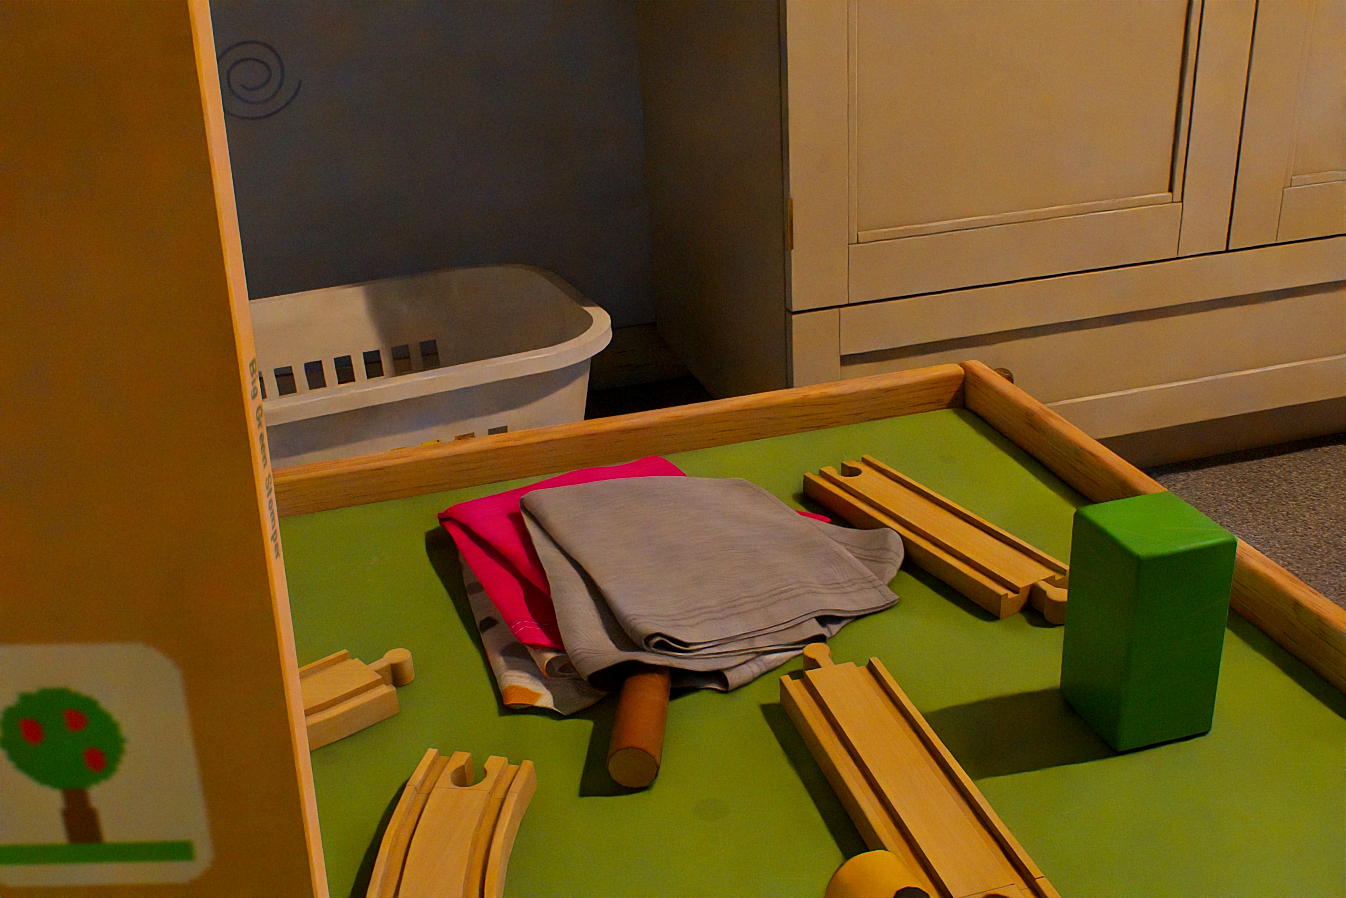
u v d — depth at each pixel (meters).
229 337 0.248
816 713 0.467
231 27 1.583
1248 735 0.455
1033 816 0.424
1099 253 1.343
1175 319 1.410
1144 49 1.275
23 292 0.243
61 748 0.284
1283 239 1.398
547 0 1.669
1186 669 0.441
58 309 0.244
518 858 0.419
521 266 1.531
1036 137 1.281
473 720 0.490
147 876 0.298
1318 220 1.401
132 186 0.236
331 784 0.459
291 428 1.190
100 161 0.234
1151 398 1.433
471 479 0.681
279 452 1.197
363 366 1.514
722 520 0.582
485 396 1.257
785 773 0.451
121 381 0.250
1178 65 1.292
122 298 0.244
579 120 1.740
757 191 1.315
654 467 0.657
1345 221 1.411
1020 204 1.305
